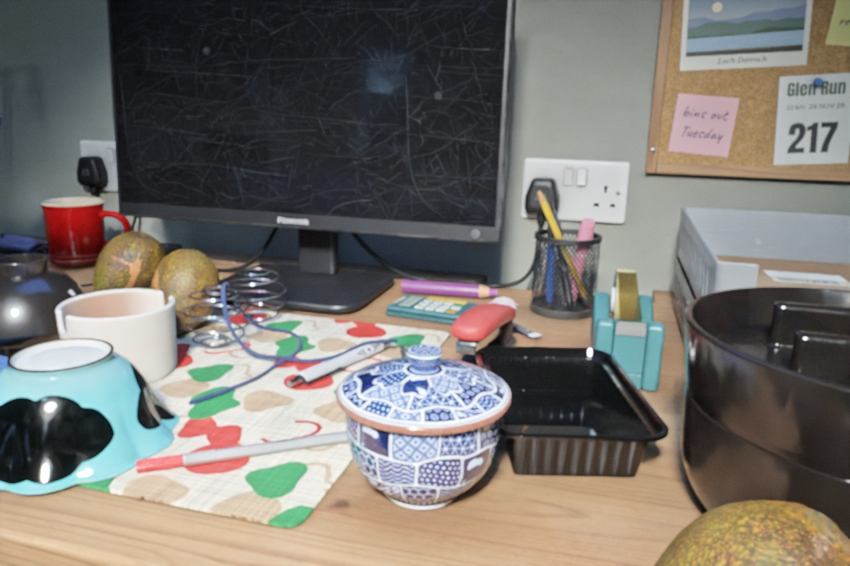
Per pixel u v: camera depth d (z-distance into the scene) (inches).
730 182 35.23
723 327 17.98
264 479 17.23
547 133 37.21
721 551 10.70
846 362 13.89
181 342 27.07
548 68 36.42
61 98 45.41
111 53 34.91
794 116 33.40
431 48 30.34
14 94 46.38
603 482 17.65
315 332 28.65
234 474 17.43
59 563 14.72
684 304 28.73
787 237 32.22
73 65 44.56
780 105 33.46
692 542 11.23
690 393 15.87
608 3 34.88
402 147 31.56
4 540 15.04
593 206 37.09
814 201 34.36
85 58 44.18
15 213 48.75
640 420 18.48
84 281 36.42
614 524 15.85
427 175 31.47
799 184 34.37
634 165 36.35
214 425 20.08
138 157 35.59
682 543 11.47
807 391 12.31
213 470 17.60
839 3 31.81
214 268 28.44
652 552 14.86
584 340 28.74
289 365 24.91
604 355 22.86
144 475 17.29
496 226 31.04
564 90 36.45
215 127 34.03
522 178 38.16
